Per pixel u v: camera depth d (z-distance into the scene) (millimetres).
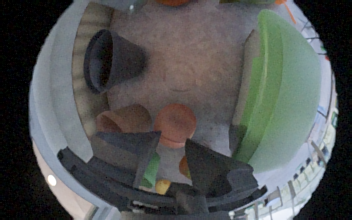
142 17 123
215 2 89
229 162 52
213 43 128
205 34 124
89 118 157
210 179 56
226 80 147
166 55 150
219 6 92
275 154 74
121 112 138
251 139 75
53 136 52
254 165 86
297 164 1076
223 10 95
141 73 171
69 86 104
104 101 204
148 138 61
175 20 121
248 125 72
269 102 59
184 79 161
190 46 138
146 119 182
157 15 119
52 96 56
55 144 54
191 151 96
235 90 150
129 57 109
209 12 103
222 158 59
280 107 56
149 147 60
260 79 57
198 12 107
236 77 141
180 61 151
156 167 214
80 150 143
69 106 111
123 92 196
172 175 284
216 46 129
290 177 1348
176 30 129
